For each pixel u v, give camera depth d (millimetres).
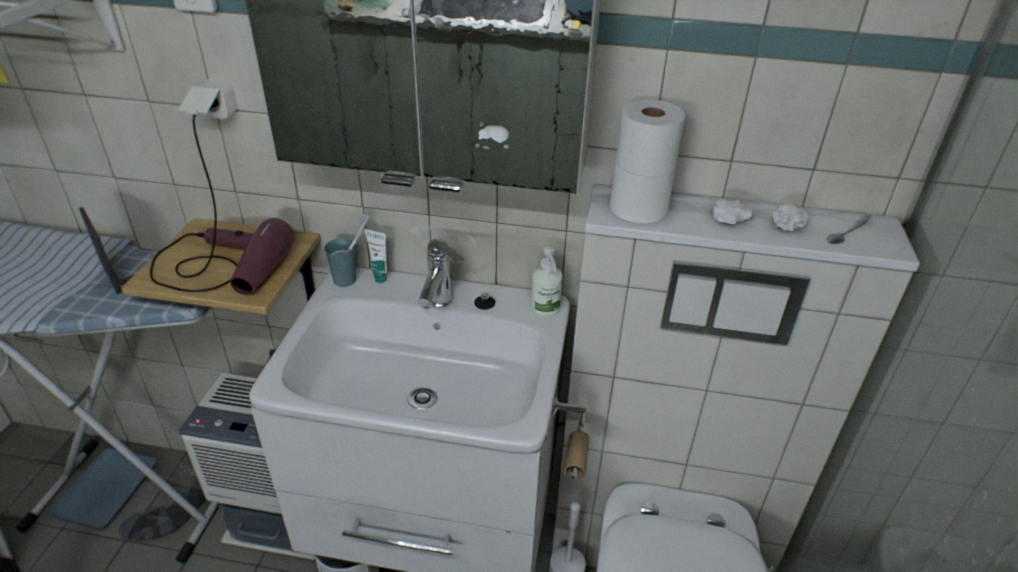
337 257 1560
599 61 1291
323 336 1576
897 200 1347
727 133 1328
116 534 2053
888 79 1219
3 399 2306
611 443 1679
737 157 1353
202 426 1736
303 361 1495
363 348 1637
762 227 1321
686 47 1248
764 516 1737
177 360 2025
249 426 1739
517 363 1585
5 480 2192
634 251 1344
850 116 1268
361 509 1504
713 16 1209
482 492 1391
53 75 1522
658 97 1311
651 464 1698
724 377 1492
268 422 1381
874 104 1248
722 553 1538
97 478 2203
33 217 1787
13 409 2331
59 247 1702
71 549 2012
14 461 2249
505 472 1340
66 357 2110
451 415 1503
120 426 2277
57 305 1531
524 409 1484
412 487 1423
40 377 1786
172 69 1461
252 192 1614
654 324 1441
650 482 1738
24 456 2266
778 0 1176
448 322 1578
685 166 1384
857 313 1337
